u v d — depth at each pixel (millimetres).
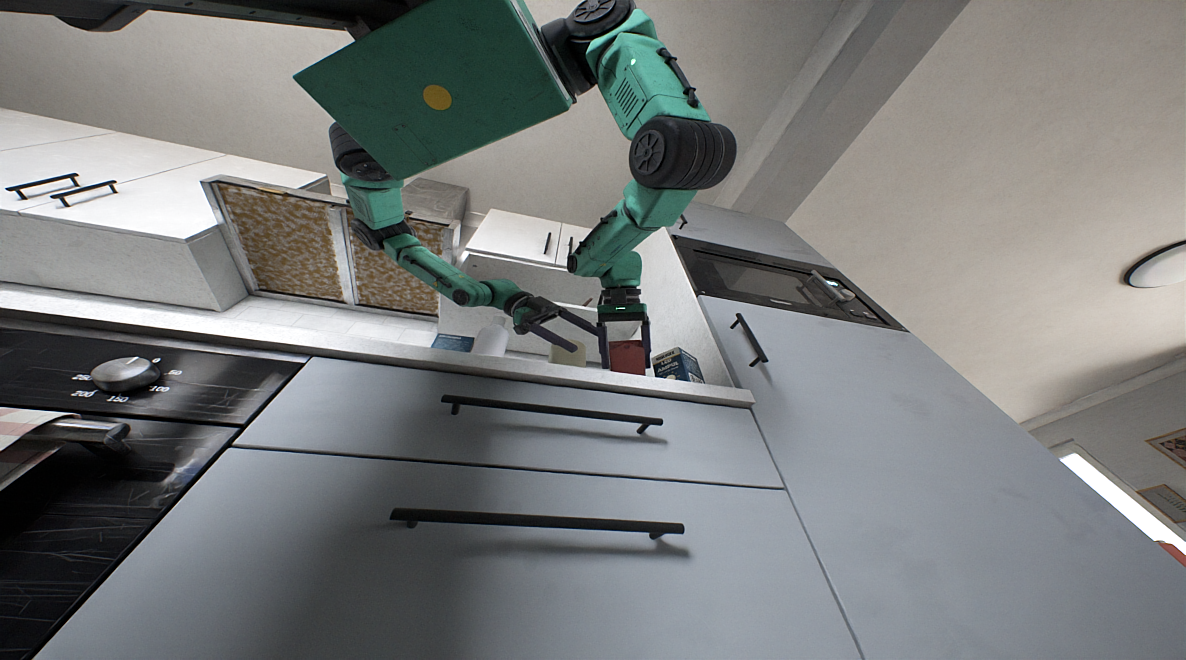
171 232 984
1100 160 1941
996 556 483
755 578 388
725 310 859
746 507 454
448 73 418
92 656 246
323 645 275
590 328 732
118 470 332
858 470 549
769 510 458
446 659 285
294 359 474
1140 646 429
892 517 494
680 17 1485
